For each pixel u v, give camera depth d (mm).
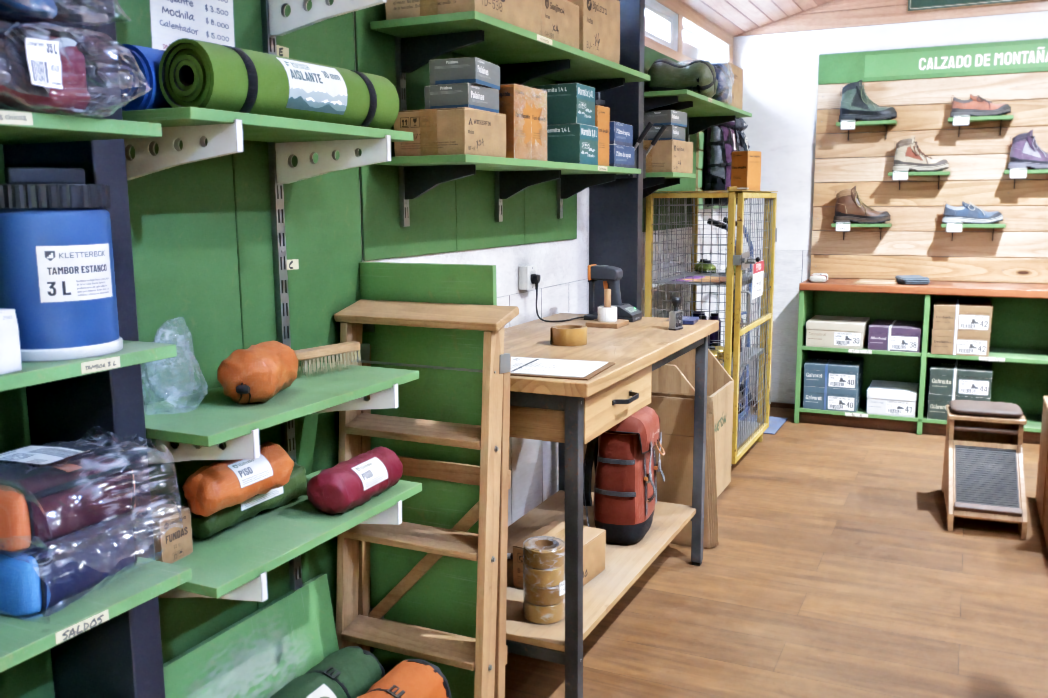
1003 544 3435
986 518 3518
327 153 1900
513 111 2415
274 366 1667
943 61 5038
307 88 1625
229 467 1663
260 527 1772
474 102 2244
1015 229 5012
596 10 2814
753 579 3138
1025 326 5059
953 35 5024
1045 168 4806
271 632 2023
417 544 2119
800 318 5211
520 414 2231
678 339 2728
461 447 2061
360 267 2270
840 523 3671
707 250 5296
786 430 5148
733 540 3498
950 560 3288
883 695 2400
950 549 3390
